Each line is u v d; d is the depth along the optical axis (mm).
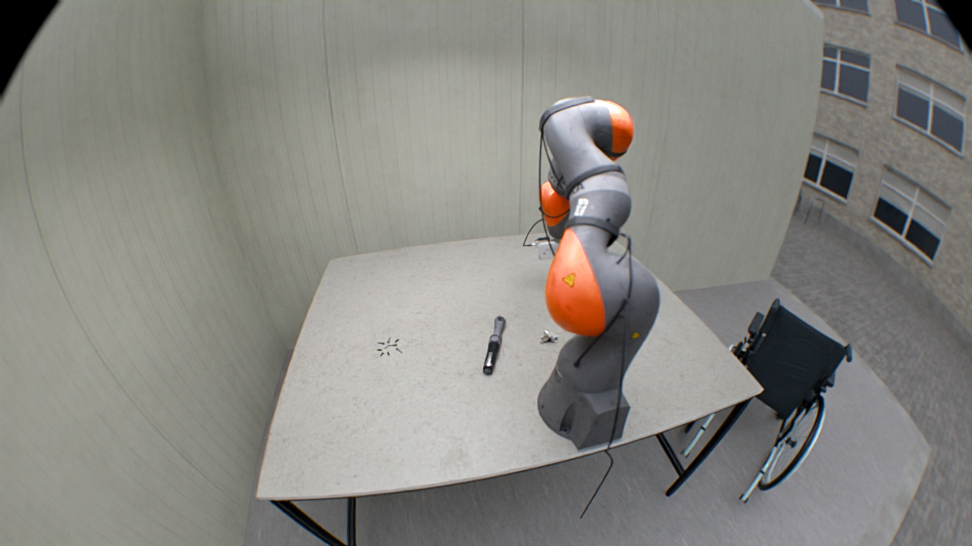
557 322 644
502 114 1680
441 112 1598
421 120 1601
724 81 1676
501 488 1534
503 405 890
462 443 796
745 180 2291
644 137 1923
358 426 825
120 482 537
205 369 1240
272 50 1077
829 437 1529
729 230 2619
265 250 1798
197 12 677
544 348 1067
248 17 880
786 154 2165
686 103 1784
